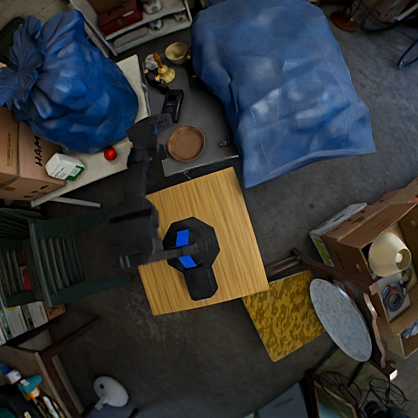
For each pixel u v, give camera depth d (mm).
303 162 692
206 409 1529
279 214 1506
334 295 801
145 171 477
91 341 1712
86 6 1212
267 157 671
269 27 592
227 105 705
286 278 1057
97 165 956
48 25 506
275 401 1413
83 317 1728
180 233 725
